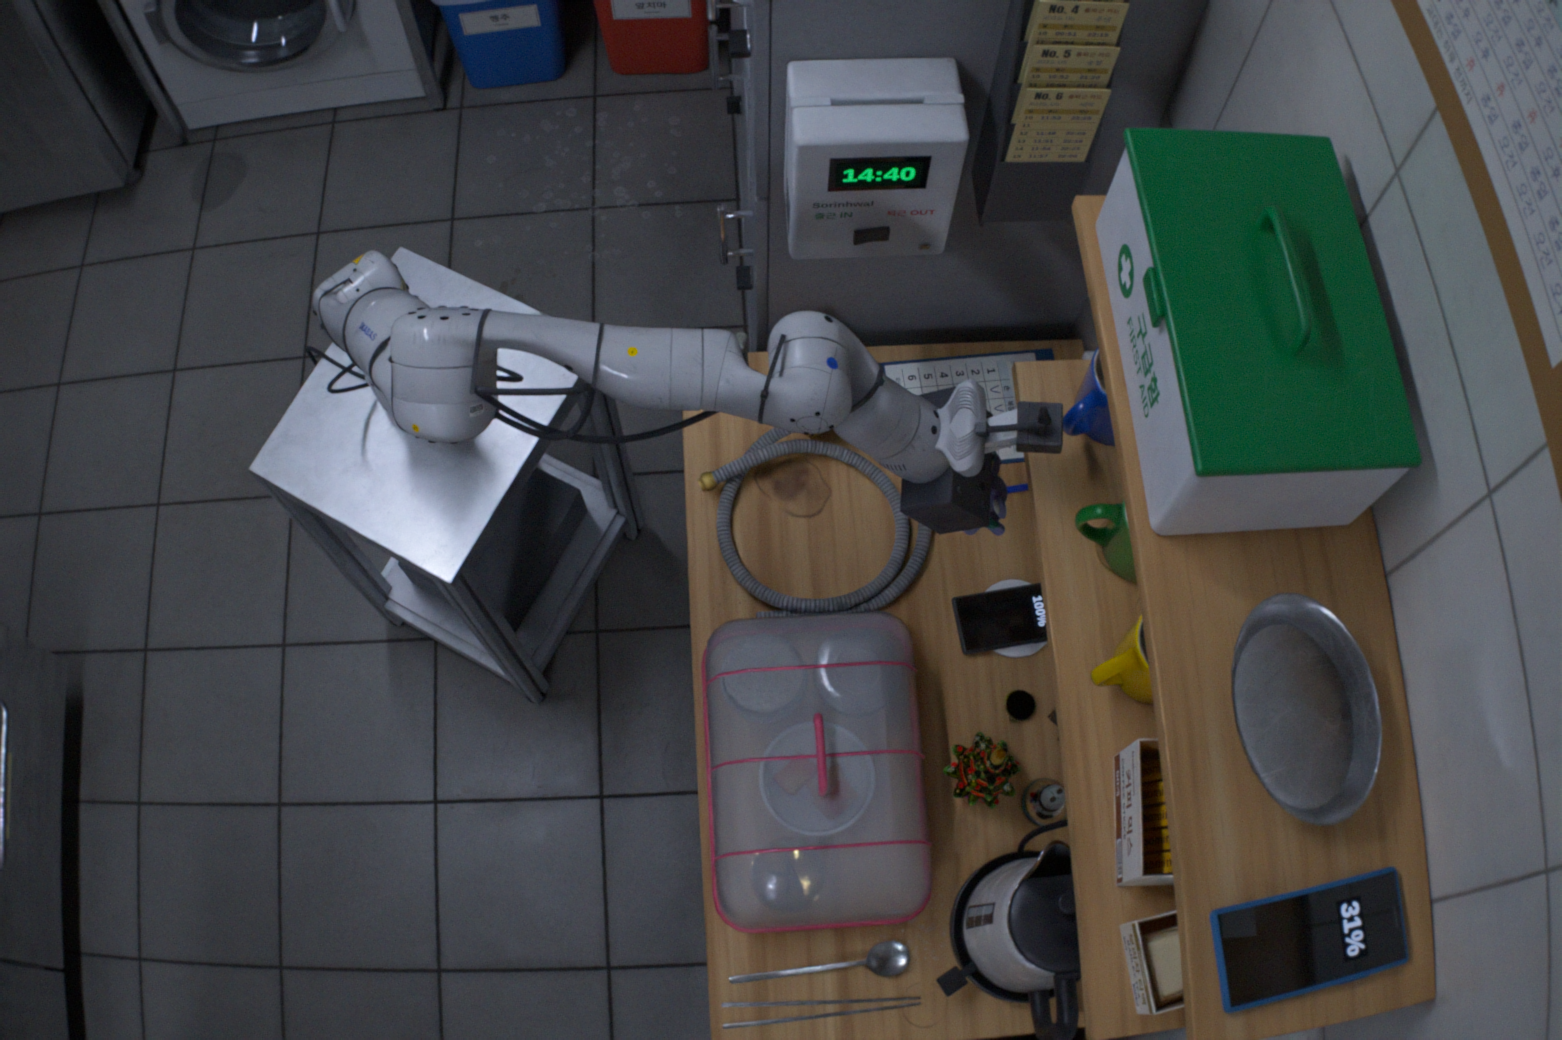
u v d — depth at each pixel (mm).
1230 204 885
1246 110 1124
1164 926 1128
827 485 1691
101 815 2257
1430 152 795
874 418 1164
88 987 2142
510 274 2639
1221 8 1144
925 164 1257
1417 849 857
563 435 1134
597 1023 2156
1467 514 799
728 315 2607
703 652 1611
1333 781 871
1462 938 792
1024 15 1157
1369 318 856
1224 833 864
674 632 2390
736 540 1665
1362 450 822
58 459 2503
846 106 1232
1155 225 877
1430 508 854
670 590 2417
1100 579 1241
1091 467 1279
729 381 1098
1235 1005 814
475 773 2301
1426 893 845
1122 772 1144
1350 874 852
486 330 1070
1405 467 825
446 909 2218
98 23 2352
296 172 2734
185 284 2640
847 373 1120
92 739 2307
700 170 2725
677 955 2197
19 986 1838
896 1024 1467
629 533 2396
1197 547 934
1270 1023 818
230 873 2229
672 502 2474
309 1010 2150
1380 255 897
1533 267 662
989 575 1651
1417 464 822
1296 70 1000
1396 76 824
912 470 1228
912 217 1349
